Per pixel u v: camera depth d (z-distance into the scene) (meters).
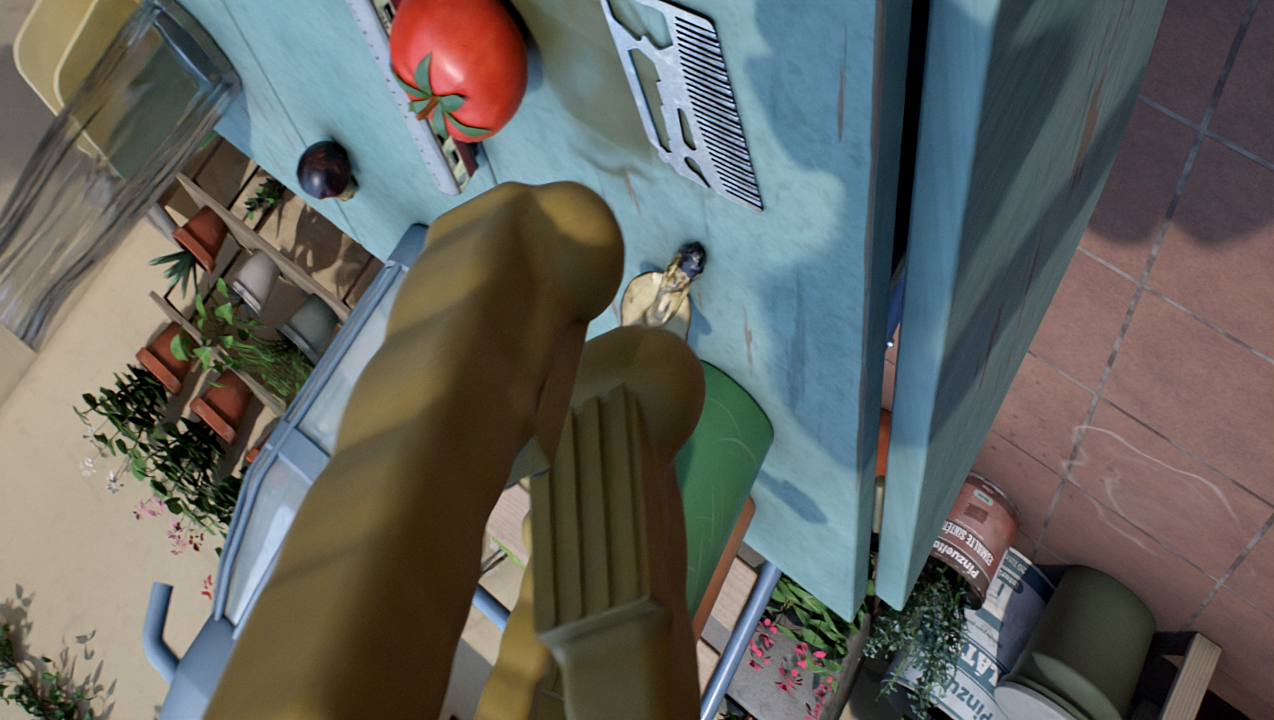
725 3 0.369
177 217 3.575
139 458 3.056
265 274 3.091
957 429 0.640
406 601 0.121
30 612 3.170
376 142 0.714
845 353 0.488
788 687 2.441
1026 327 0.749
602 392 0.191
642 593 0.175
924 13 0.520
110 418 3.276
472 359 0.146
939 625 2.408
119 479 3.277
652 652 0.177
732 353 0.571
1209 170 1.392
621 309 0.549
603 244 0.172
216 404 3.130
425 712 0.119
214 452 3.263
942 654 2.260
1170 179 1.444
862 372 0.492
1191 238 1.493
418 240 0.761
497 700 0.414
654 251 0.546
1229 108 1.308
